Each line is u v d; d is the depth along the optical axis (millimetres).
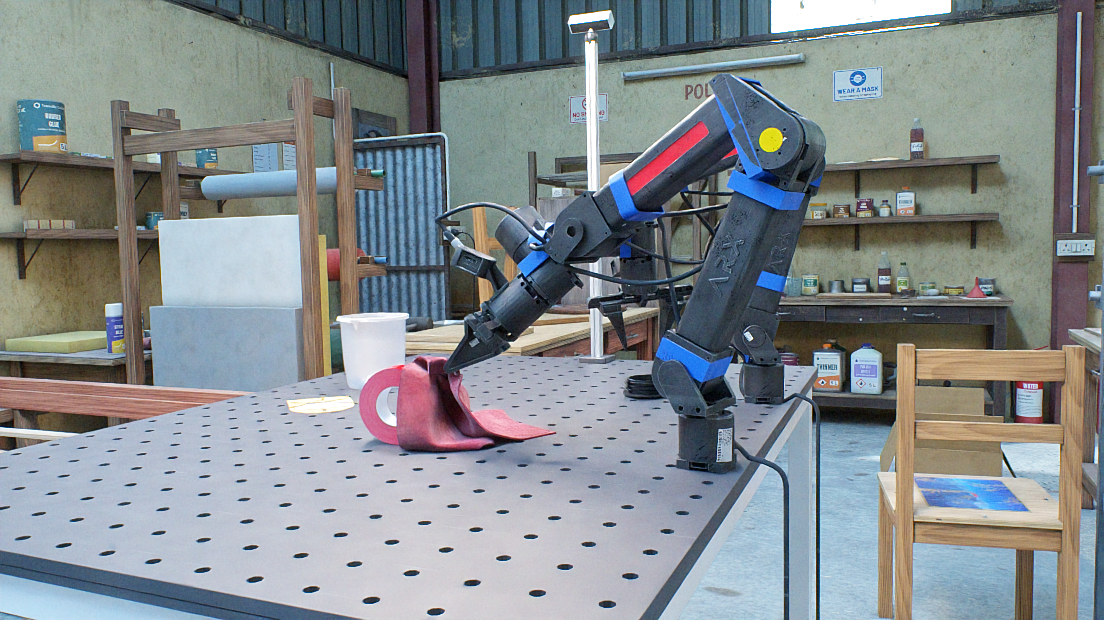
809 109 5474
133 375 3099
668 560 644
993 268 5126
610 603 574
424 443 997
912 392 2114
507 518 753
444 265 5287
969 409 3776
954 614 2539
